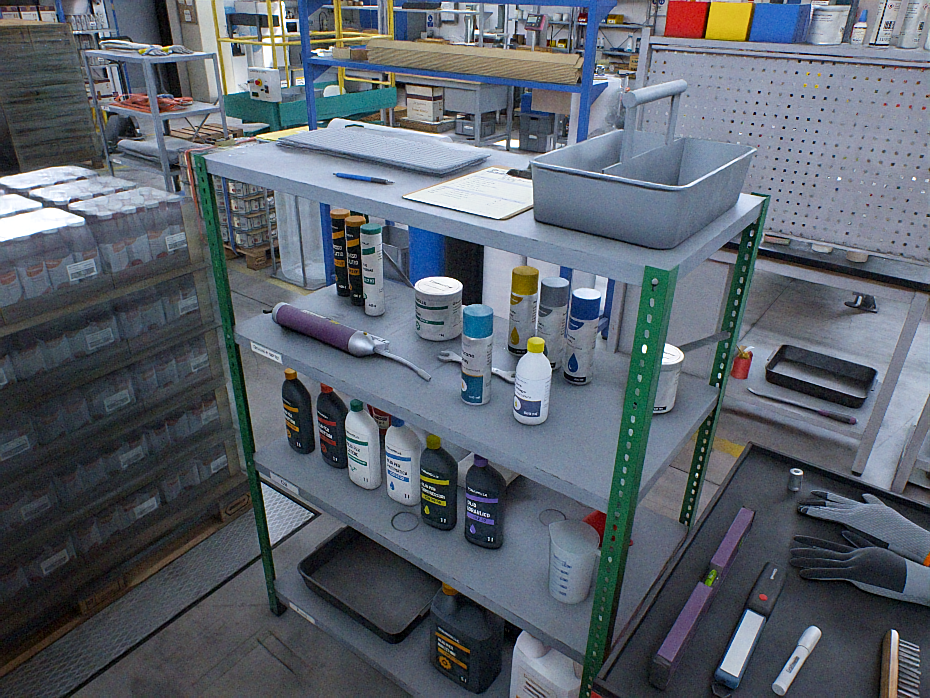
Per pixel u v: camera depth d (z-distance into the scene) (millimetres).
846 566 1107
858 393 3065
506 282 3571
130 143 5395
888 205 2429
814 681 956
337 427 1799
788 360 3326
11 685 1963
